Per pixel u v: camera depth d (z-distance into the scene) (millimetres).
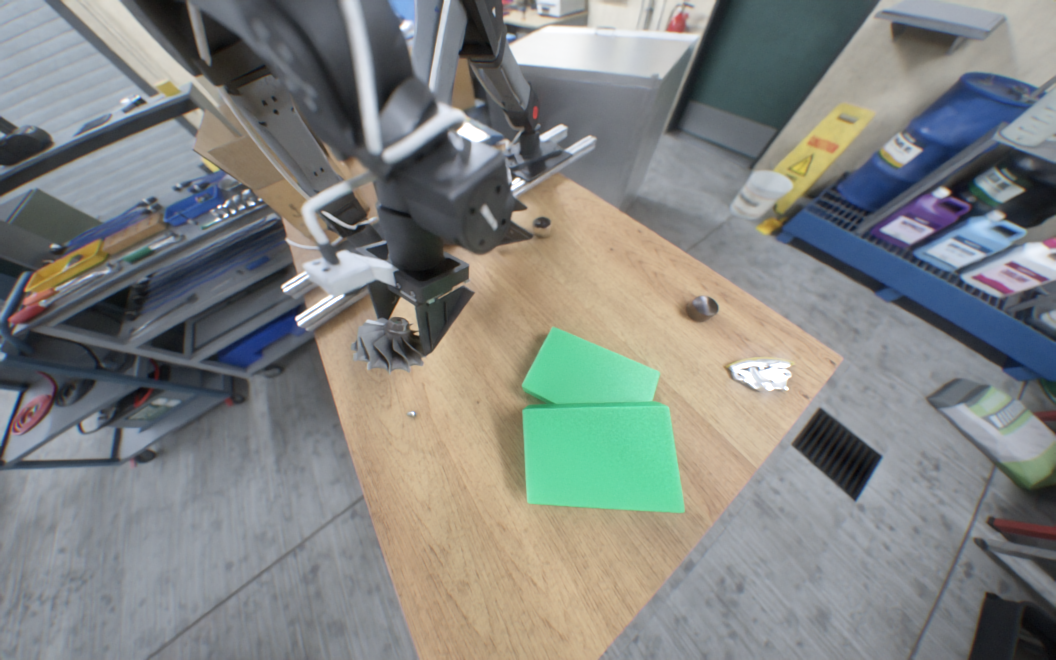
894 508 928
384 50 115
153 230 813
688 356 405
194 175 2514
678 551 290
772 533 931
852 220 1550
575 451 295
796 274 1492
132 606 961
